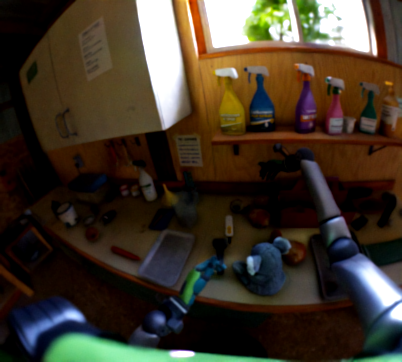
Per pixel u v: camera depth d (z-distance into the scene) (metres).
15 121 1.410
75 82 0.510
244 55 0.574
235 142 0.594
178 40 0.597
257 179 0.854
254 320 0.568
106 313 0.945
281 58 0.532
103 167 1.195
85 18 0.357
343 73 0.456
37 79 0.562
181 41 0.609
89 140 0.643
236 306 0.393
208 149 0.853
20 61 1.097
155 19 0.413
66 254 1.472
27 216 1.594
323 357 0.383
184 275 0.530
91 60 0.444
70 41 0.417
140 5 0.328
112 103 0.513
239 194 0.907
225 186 0.917
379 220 0.433
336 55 0.431
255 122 0.618
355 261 0.201
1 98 1.126
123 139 0.985
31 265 1.270
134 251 0.656
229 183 0.902
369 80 0.410
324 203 0.356
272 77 0.586
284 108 0.635
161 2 0.429
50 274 1.244
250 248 0.586
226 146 0.815
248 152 0.795
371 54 0.410
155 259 0.606
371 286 0.117
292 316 0.757
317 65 0.489
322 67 0.485
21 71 0.570
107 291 1.150
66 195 1.250
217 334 0.754
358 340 0.344
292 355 0.496
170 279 0.517
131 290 0.857
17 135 1.472
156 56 0.447
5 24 0.407
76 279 1.239
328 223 0.324
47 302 0.110
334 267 0.246
